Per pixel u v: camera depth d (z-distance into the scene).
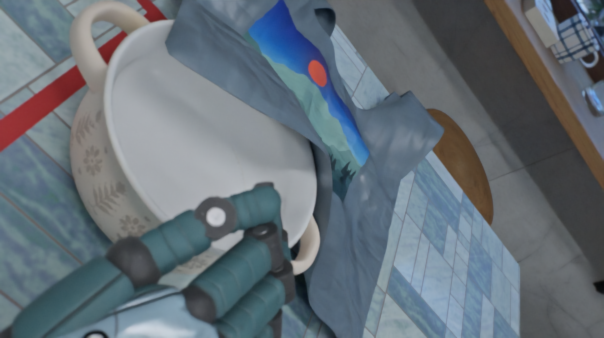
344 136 0.475
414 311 0.477
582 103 1.200
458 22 1.319
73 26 0.252
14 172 0.259
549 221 1.592
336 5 1.391
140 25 0.283
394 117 0.534
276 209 0.180
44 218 0.261
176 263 0.167
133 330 0.147
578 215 1.548
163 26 0.277
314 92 0.455
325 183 0.316
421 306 0.489
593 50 1.134
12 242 0.246
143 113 0.319
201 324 0.155
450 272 0.557
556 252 1.653
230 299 0.167
